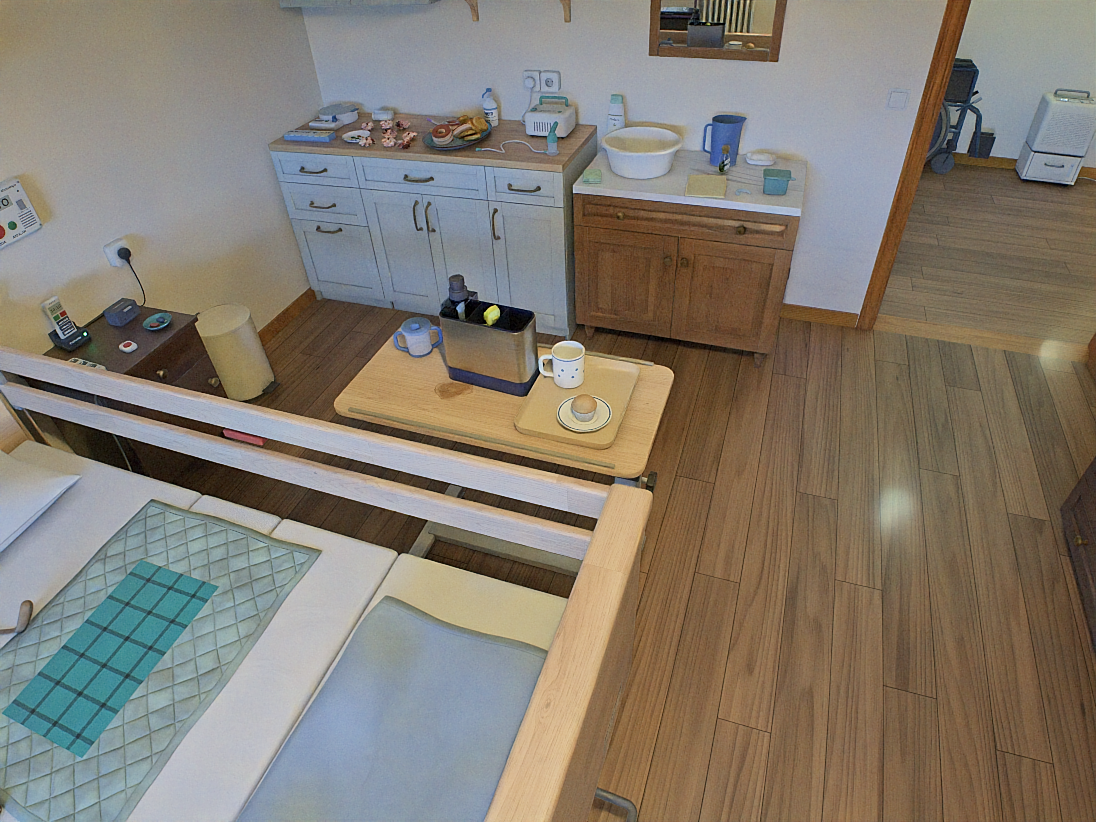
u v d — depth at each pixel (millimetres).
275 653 1447
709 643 1950
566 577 2155
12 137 1979
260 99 2940
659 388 1644
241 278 3055
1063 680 1783
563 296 2985
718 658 1912
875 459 2478
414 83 3117
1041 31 3983
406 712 1295
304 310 3503
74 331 2219
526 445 1503
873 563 2127
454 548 2266
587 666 1016
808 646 1923
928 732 1708
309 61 3187
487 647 1375
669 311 2846
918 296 3319
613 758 1714
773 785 1638
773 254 2524
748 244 2534
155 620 1519
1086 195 4174
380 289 3338
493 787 1146
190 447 1747
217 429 2549
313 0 2789
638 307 2888
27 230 2045
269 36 2909
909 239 3785
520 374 1602
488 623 1483
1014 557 2107
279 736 1308
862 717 1753
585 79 2842
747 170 2671
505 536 1498
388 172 2889
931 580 2064
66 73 2096
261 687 1387
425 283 3223
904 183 2646
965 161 4613
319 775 1194
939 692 1789
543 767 904
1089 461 2405
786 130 2695
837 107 2573
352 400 1669
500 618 1491
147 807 1204
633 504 1259
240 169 2916
